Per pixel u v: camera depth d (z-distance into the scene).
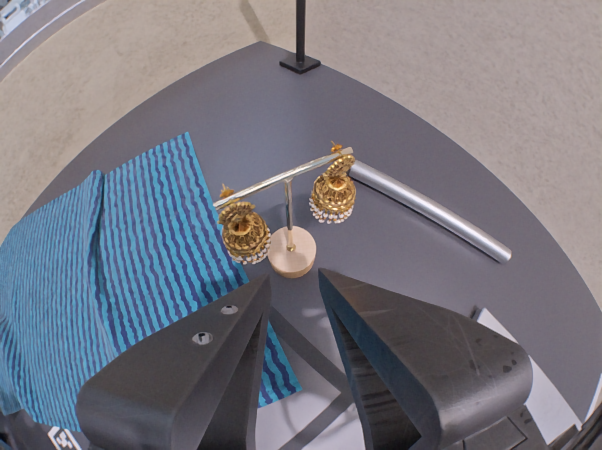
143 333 0.221
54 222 0.278
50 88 0.243
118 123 0.372
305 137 0.337
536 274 0.248
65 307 0.224
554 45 0.182
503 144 0.432
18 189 0.284
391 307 0.052
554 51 0.190
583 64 0.150
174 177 0.305
